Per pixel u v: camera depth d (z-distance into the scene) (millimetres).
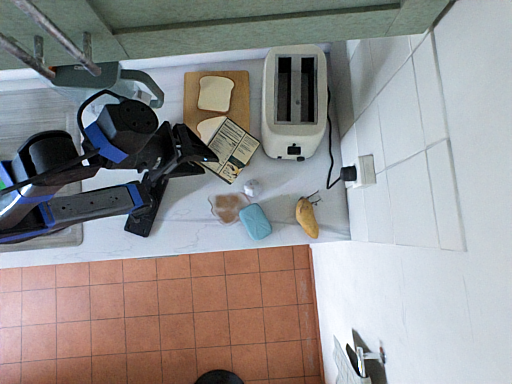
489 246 354
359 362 720
